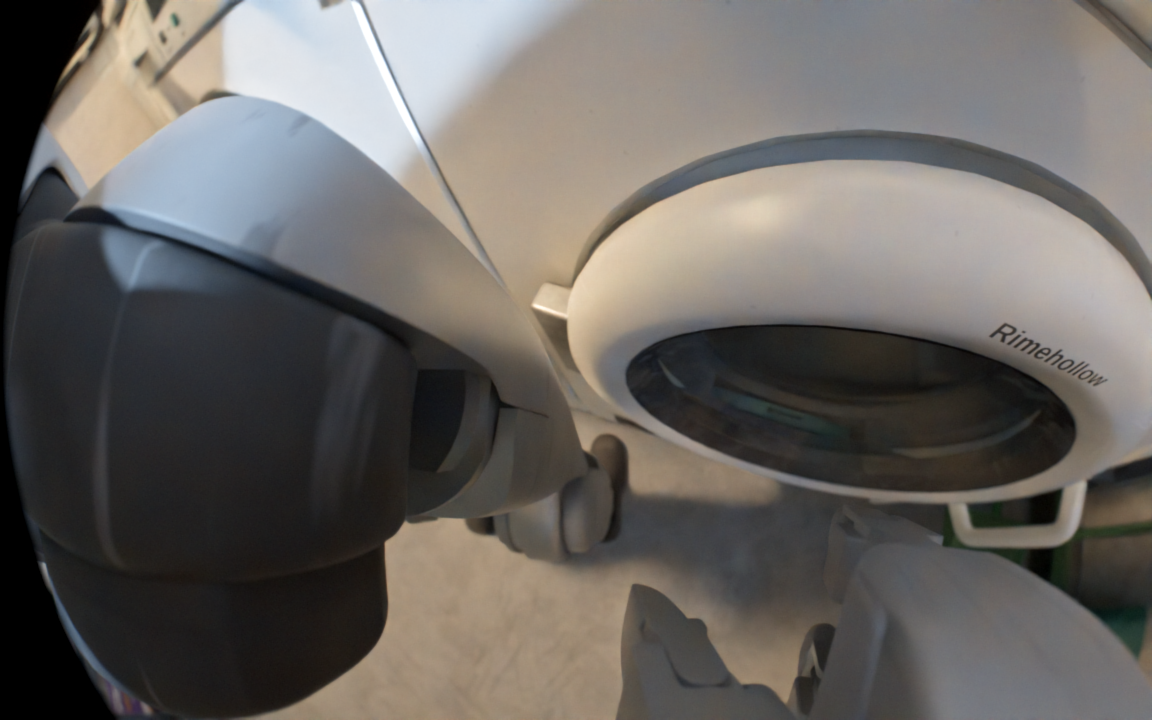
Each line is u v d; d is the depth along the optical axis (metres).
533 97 0.123
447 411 0.106
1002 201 0.083
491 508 0.128
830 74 0.088
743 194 0.115
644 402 0.333
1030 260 0.080
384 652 0.456
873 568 0.054
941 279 0.091
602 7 0.087
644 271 0.143
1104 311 0.076
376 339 0.054
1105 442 0.121
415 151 0.165
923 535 0.078
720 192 0.122
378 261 0.054
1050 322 0.084
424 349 0.084
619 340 0.193
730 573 0.598
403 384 0.064
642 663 0.054
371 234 0.052
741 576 0.596
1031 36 0.053
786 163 0.130
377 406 0.054
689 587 0.583
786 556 0.615
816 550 0.622
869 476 0.376
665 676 0.051
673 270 0.134
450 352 0.088
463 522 0.595
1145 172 0.059
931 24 0.064
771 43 0.086
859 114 0.096
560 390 0.222
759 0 0.075
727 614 0.564
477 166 0.167
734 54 0.092
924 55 0.073
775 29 0.082
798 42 0.083
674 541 0.617
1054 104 0.064
